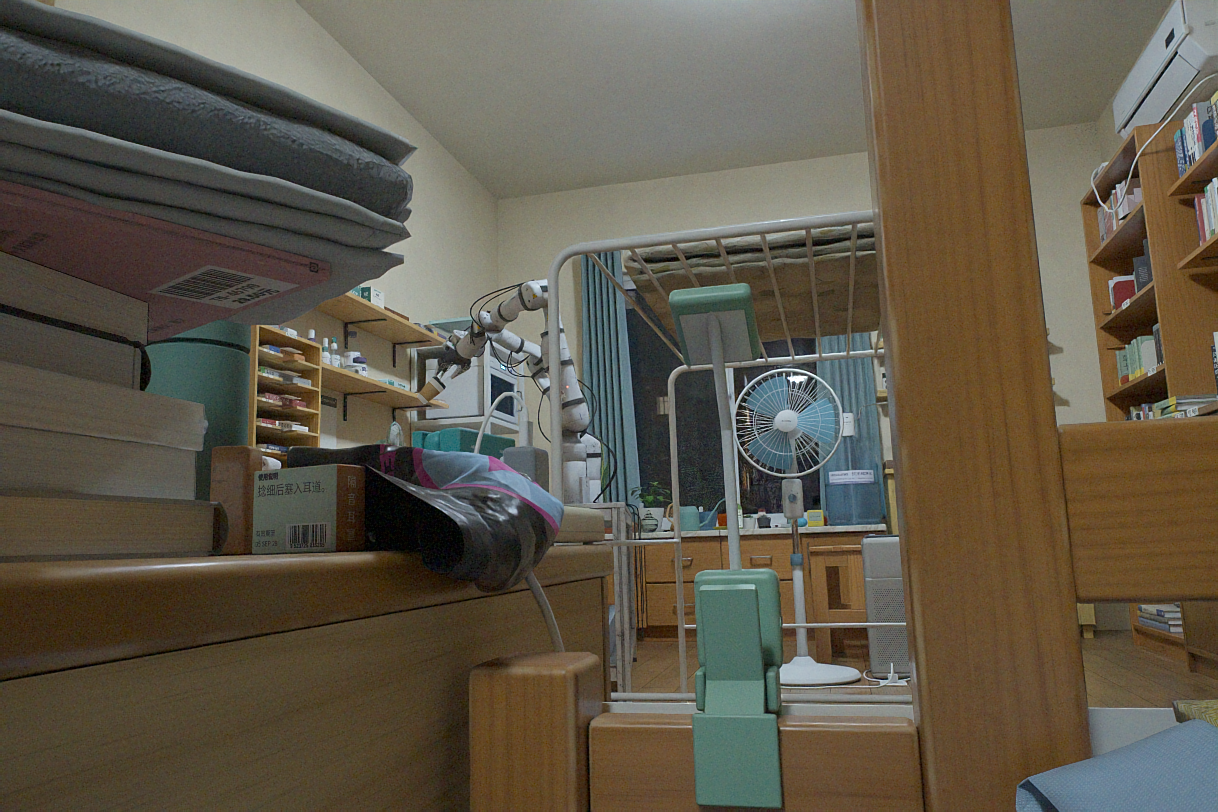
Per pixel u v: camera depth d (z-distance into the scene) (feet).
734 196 17.149
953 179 1.446
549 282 4.216
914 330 1.427
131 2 8.709
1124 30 12.868
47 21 1.009
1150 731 1.441
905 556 1.429
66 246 1.157
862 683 10.044
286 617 1.111
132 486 1.260
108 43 1.058
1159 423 1.375
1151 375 11.243
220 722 1.008
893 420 1.482
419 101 14.249
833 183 16.714
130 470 1.259
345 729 1.255
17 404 1.084
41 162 1.018
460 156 16.296
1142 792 1.058
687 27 12.438
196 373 1.837
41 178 1.050
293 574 1.128
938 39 1.484
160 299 1.408
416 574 1.455
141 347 1.375
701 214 17.260
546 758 1.473
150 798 0.900
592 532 2.601
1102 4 12.211
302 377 9.622
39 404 1.115
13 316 1.177
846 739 1.417
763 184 17.043
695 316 1.533
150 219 1.137
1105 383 13.130
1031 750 1.302
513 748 1.489
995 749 1.313
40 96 1.009
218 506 1.397
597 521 2.664
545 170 17.024
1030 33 12.867
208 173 1.101
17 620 0.747
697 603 1.599
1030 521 1.345
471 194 17.008
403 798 1.402
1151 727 1.441
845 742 1.416
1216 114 9.744
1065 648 1.310
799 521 14.884
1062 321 15.390
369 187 1.271
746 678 1.484
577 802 1.463
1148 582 1.345
